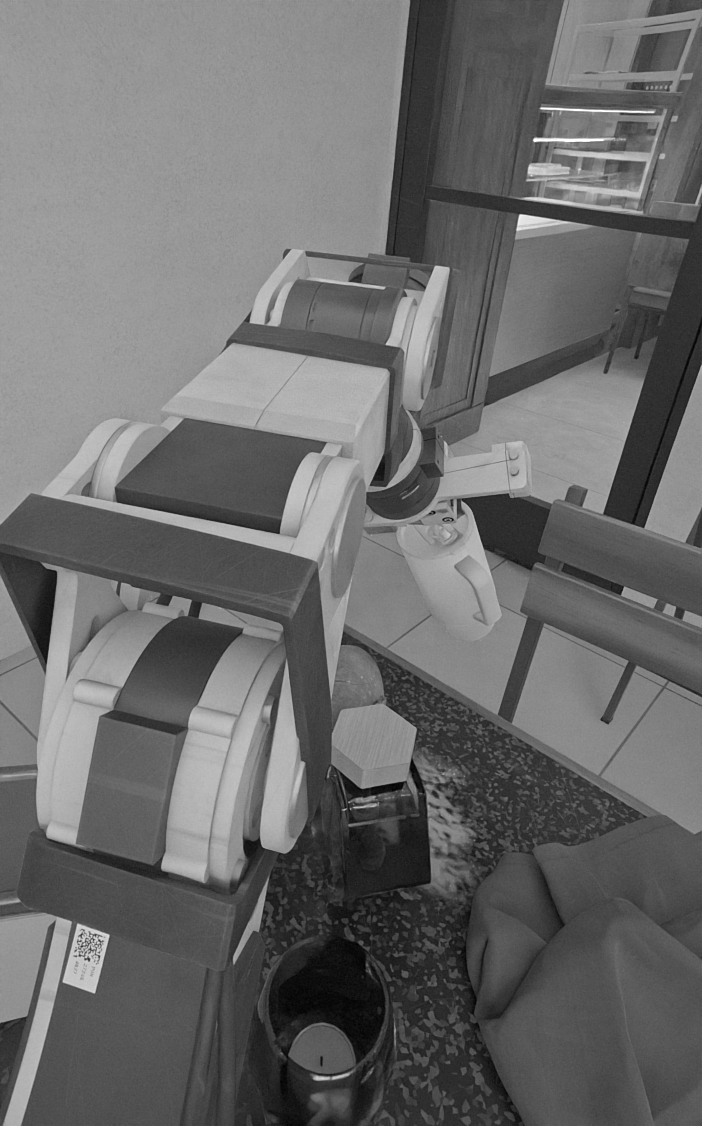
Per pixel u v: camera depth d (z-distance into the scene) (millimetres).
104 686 195
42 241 1444
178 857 190
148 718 191
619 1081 410
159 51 1483
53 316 1521
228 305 1865
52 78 1356
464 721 659
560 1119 405
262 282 1922
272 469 210
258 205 1813
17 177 1368
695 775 1608
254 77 1666
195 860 189
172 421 232
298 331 283
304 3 1699
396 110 2032
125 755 185
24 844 395
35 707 1642
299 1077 397
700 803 1544
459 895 514
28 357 1515
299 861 527
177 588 164
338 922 491
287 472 209
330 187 1974
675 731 1719
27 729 1586
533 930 493
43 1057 223
